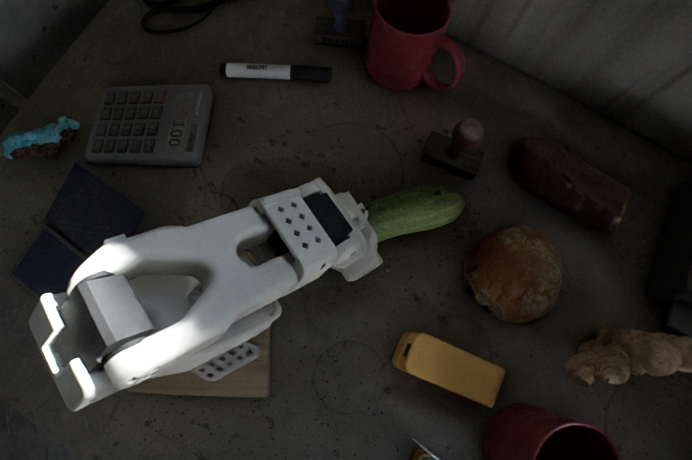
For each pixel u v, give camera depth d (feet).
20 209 1.415
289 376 1.281
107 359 0.501
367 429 1.241
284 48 1.573
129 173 1.446
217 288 0.606
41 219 1.405
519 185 1.435
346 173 1.443
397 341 1.307
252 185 1.433
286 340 1.308
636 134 1.492
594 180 1.244
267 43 1.580
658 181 1.444
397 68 1.392
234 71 1.494
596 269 1.361
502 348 1.299
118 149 1.408
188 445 1.226
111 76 1.550
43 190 1.433
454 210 1.276
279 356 1.296
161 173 1.445
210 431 1.238
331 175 1.442
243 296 0.622
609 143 1.481
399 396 1.265
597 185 1.244
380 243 1.384
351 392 1.269
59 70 1.562
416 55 1.314
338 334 1.312
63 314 0.529
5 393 1.256
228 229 0.673
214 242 0.645
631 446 1.217
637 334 1.088
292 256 0.713
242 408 1.256
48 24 1.751
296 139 1.475
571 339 1.303
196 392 1.218
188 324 0.553
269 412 1.254
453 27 1.550
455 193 1.272
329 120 1.494
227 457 1.219
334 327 1.318
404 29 1.515
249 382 1.227
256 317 0.846
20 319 1.317
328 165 1.451
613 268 1.362
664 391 1.258
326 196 0.814
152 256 0.585
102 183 1.337
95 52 1.581
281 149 1.466
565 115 1.508
